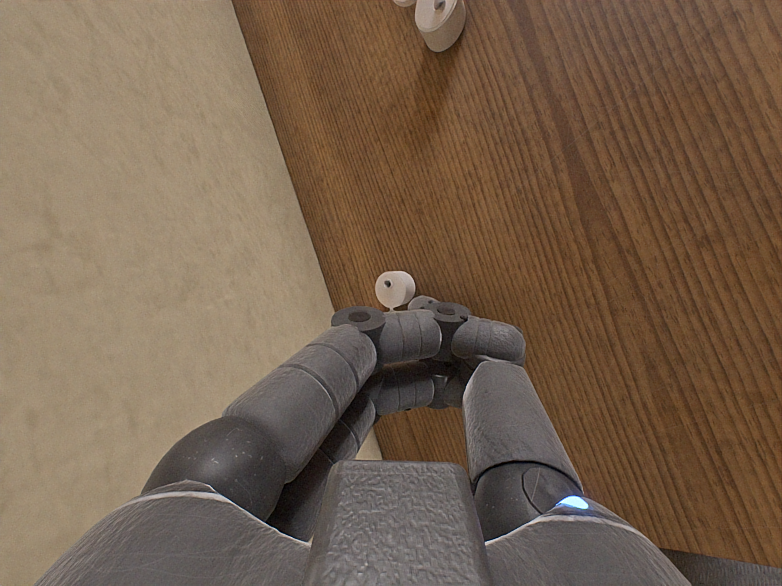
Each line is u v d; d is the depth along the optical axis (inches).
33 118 4.84
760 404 4.36
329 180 8.95
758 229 4.15
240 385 6.20
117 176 5.59
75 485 3.91
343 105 8.25
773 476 4.38
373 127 7.75
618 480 5.53
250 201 8.19
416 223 7.36
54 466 3.82
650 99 4.62
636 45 4.63
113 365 4.62
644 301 4.97
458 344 4.14
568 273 5.57
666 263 4.75
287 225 9.14
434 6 5.68
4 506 3.43
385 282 7.30
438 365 4.80
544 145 5.53
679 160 4.52
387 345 3.83
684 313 4.70
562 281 5.64
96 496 4.03
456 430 7.46
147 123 6.44
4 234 4.14
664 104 4.53
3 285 3.97
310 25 8.58
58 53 5.47
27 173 4.55
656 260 4.82
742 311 4.34
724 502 4.72
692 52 4.30
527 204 5.83
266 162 9.31
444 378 4.54
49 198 4.66
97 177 5.31
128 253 5.31
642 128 4.71
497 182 6.10
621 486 5.52
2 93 4.63
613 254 5.13
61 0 5.83
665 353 4.90
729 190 4.26
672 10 4.36
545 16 5.27
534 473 2.29
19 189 4.42
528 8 5.40
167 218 6.10
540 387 6.13
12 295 4.01
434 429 7.86
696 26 4.25
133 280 5.23
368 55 7.55
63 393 4.09
